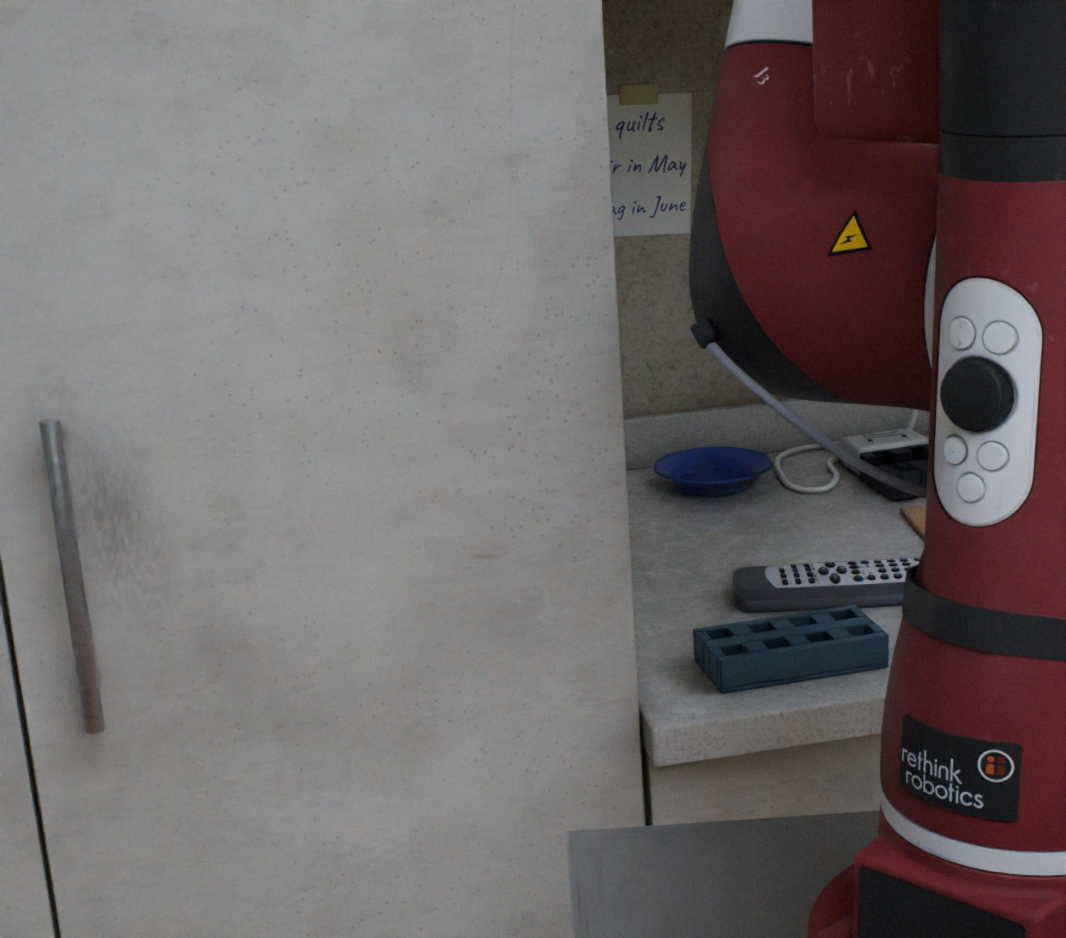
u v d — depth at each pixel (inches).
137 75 42.41
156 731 46.96
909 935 34.40
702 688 50.79
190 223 43.58
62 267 43.29
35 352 43.72
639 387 69.79
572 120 44.64
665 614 56.10
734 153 38.32
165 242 43.59
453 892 49.88
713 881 39.64
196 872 48.26
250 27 42.60
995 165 30.59
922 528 61.36
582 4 43.91
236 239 43.89
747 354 38.28
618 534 47.90
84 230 43.15
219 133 43.13
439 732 48.48
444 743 48.60
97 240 43.27
